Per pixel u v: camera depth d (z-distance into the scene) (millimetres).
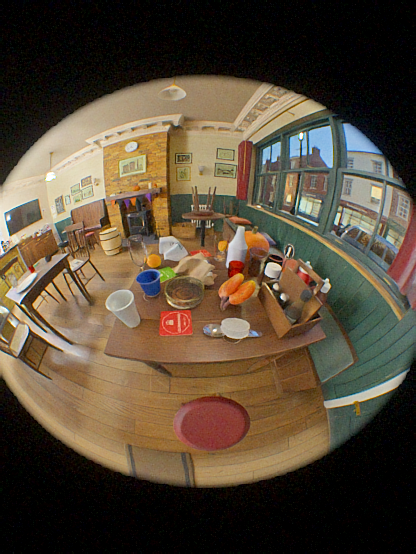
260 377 769
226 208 2960
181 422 287
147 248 2471
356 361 357
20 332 344
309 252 991
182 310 427
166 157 1786
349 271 573
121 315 301
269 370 807
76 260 1265
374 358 240
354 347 435
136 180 2048
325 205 739
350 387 304
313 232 973
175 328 370
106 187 2010
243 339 345
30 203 1124
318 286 265
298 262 336
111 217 2549
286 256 473
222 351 317
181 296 457
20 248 1159
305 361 506
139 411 516
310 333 339
